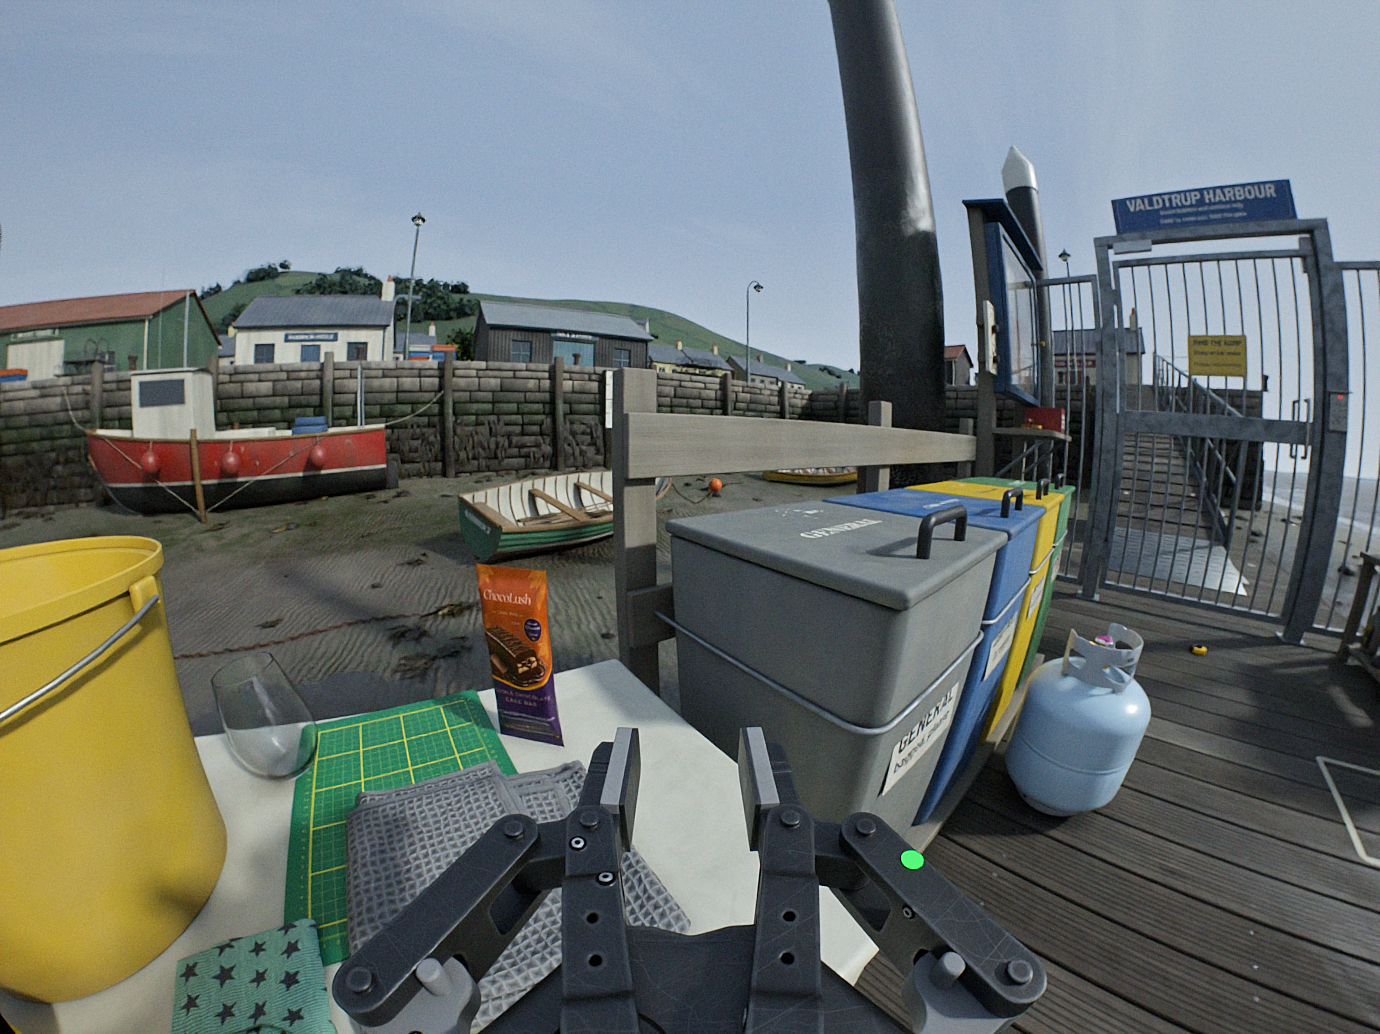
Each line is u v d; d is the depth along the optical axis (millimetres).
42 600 115
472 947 53
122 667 109
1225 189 983
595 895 61
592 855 75
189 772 145
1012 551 606
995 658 674
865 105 1533
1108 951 318
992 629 611
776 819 88
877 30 1399
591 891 62
